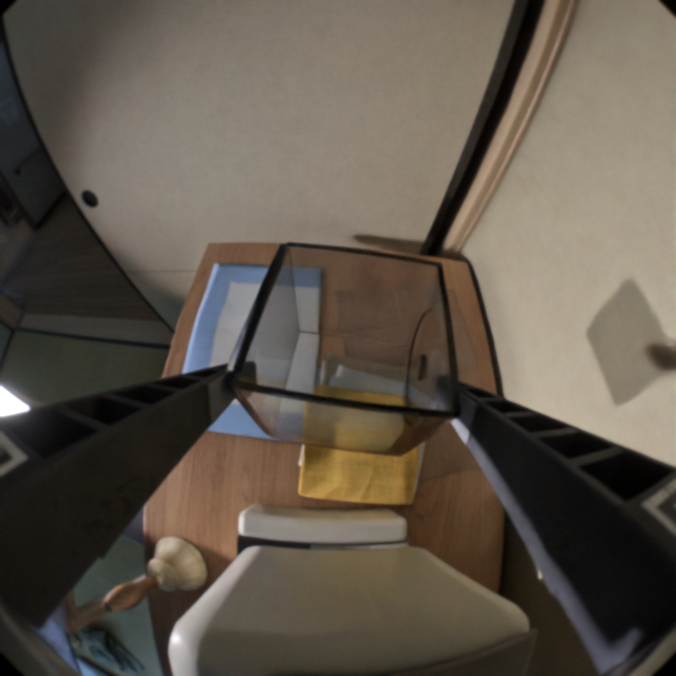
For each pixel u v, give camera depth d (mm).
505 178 356
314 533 210
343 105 310
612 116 113
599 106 123
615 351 174
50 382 922
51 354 993
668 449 88
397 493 288
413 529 278
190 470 290
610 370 178
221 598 58
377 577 88
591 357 208
